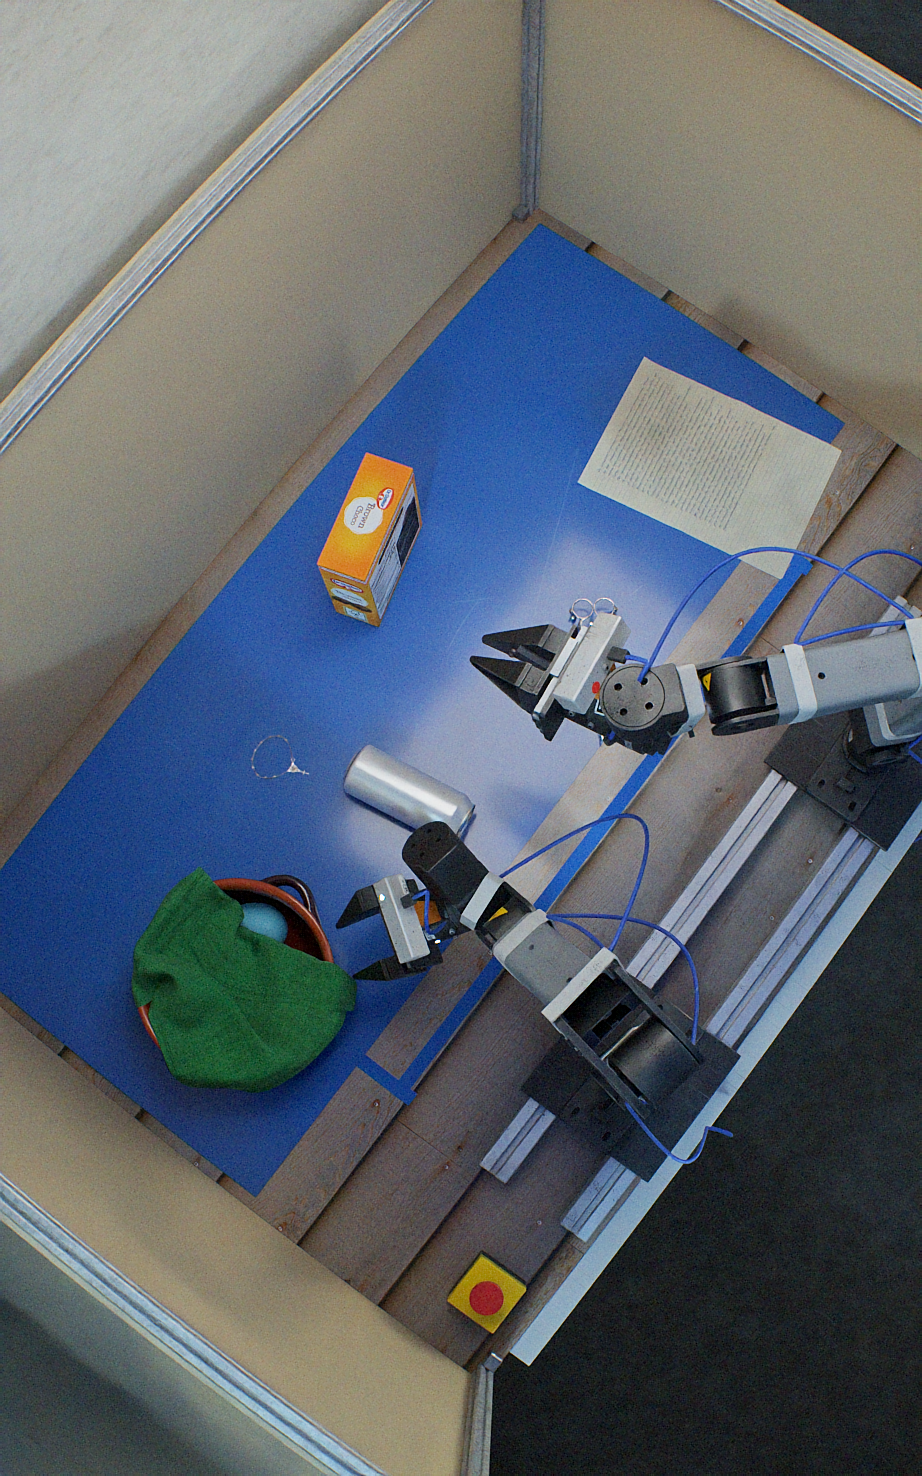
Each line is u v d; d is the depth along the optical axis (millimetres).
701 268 1693
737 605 1724
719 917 1667
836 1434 2338
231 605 1718
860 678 1212
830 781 1635
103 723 1697
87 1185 1244
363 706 1700
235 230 1242
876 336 1577
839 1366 2357
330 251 1436
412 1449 1171
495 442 1752
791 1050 2440
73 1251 1017
